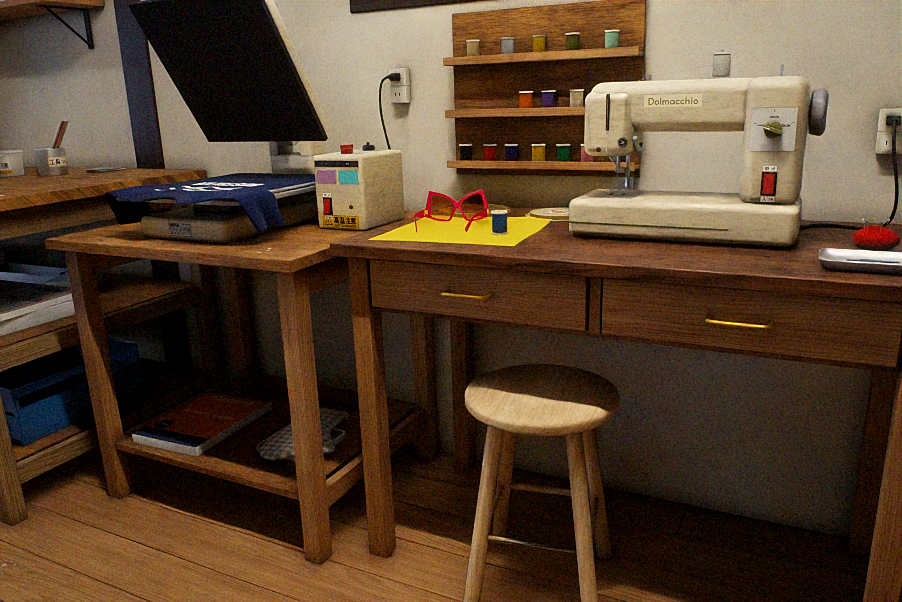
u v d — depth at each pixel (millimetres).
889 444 1087
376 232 1515
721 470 1720
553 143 1691
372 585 1527
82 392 2038
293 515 1796
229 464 1728
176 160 2270
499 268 1263
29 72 2484
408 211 1910
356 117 1929
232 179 1816
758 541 1626
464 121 1779
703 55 1504
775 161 1207
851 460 1578
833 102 1419
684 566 1550
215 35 1605
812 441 1606
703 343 1163
